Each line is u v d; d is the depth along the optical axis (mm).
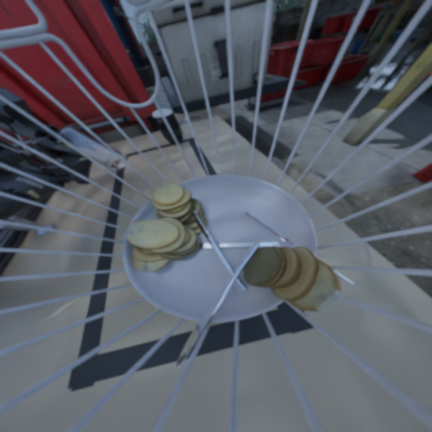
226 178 338
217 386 169
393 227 871
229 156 473
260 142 1728
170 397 76
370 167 1204
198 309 192
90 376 191
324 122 1791
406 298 191
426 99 1759
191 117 2662
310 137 1629
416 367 156
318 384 159
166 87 1328
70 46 517
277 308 206
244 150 482
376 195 1028
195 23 611
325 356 171
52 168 225
